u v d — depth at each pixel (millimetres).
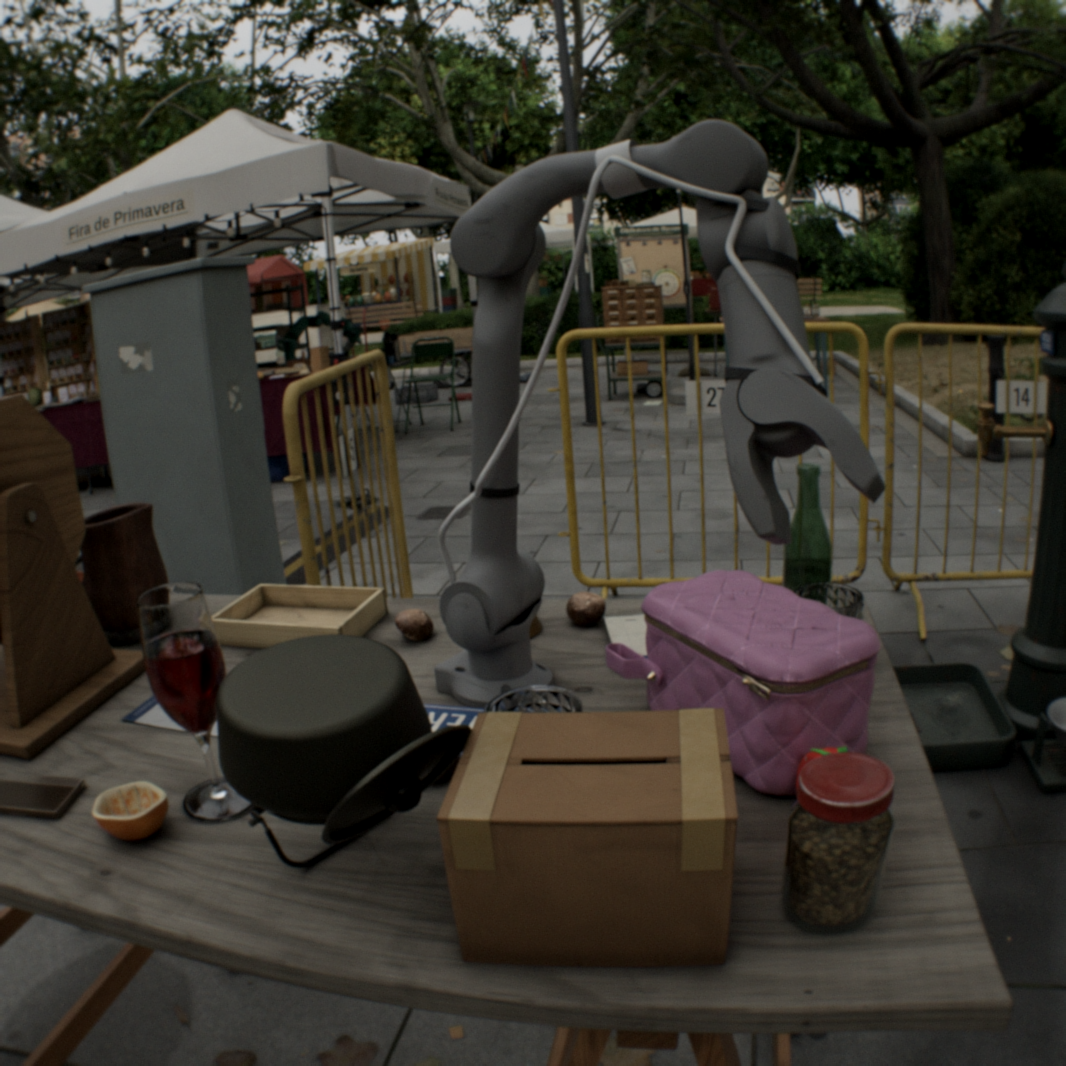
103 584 1040
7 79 11034
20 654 804
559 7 6074
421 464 6016
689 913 467
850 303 21268
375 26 13577
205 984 1364
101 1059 1174
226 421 2670
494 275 743
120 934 541
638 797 474
